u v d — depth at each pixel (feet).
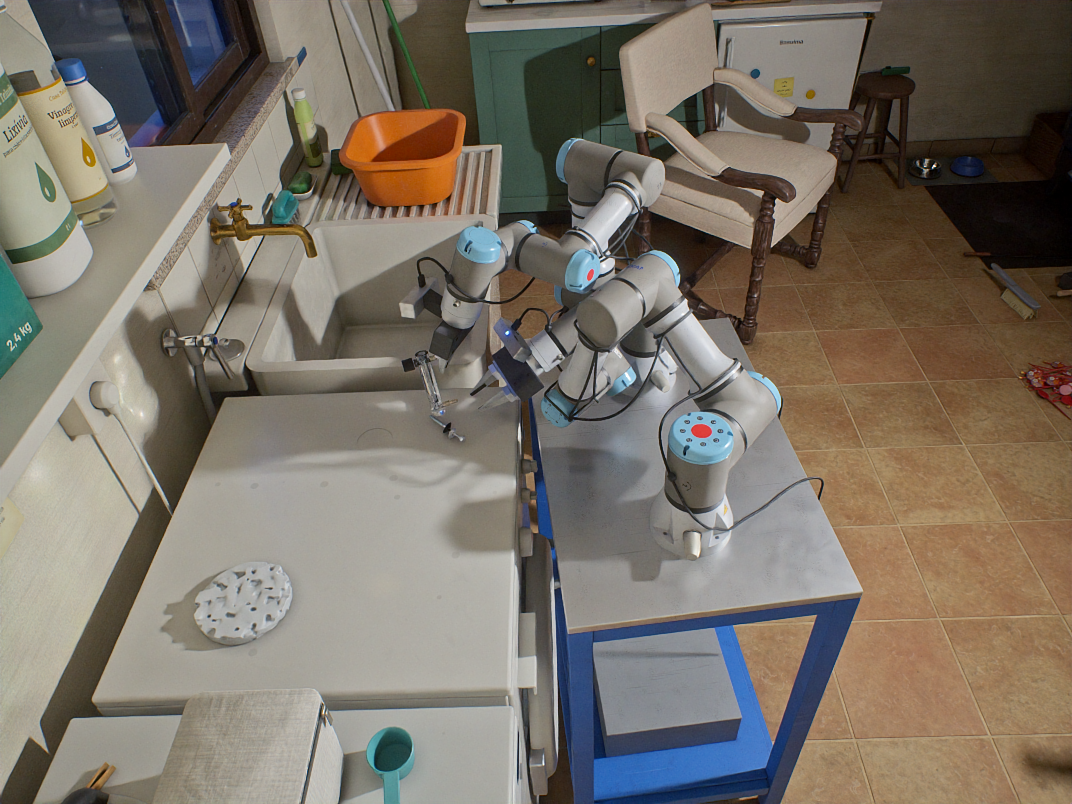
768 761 5.170
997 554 7.020
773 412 3.892
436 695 3.342
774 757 5.028
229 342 5.056
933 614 6.605
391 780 2.937
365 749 3.148
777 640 6.495
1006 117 12.392
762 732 5.443
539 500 6.232
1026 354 9.028
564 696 5.746
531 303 10.245
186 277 4.881
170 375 4.662
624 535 4.026
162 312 4.597
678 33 8.818
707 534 3.827
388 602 3.657
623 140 10.668
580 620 3.671
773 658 6.377
